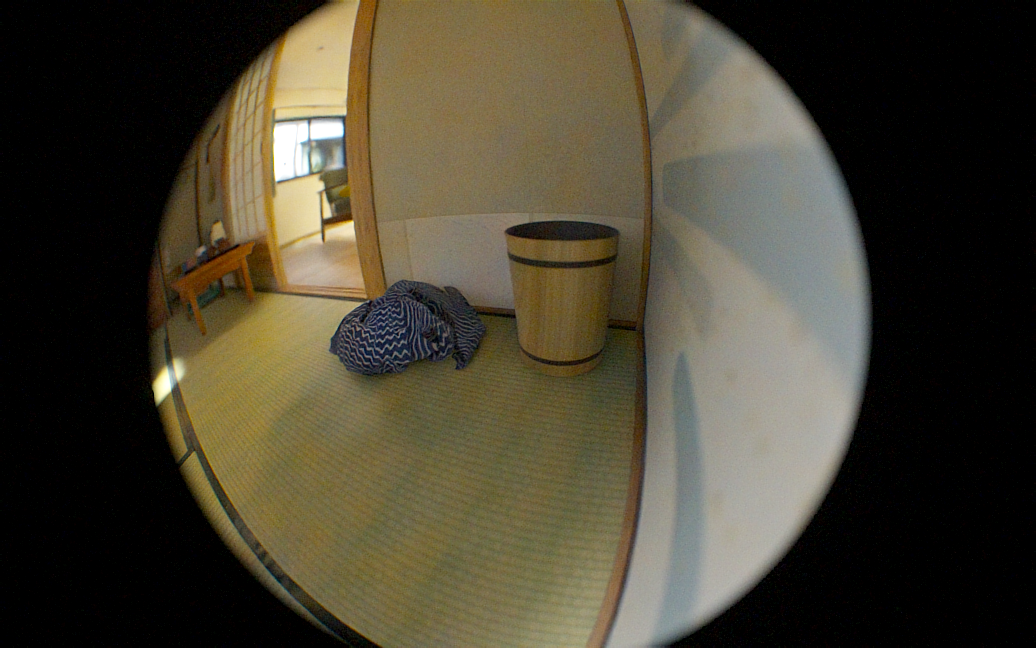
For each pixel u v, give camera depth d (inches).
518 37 20.24
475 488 15.05
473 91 24.77
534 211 29.01
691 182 9.27
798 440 2.16
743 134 3.86
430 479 15.58
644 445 15.36
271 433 17.32
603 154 24.21
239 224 53.96
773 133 2.60
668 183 14.36
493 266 33.12
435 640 6.19
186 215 59.26
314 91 109.25
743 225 4.90
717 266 6.97
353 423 19.59
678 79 7.59
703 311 8.28
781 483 2.19
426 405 21.64
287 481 13.59
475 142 27.50
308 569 8.21
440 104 26.38
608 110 21.93
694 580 3.19
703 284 8.41
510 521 12.99
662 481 9.24
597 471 15.46
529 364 24.97
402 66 24.81
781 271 3.32
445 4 18.95
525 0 17.12
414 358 25.97
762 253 4.05
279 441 16.75
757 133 3.20
